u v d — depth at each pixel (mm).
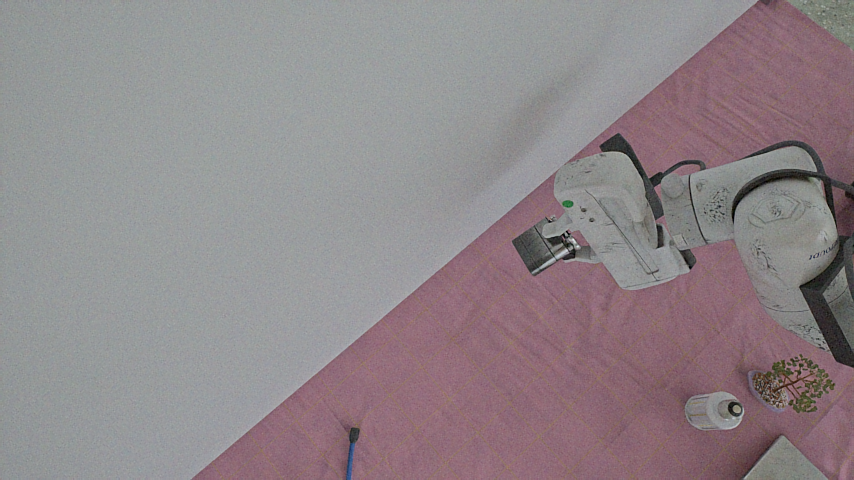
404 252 711
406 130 465
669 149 979
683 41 905
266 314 550
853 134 988
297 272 526
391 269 727
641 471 814
